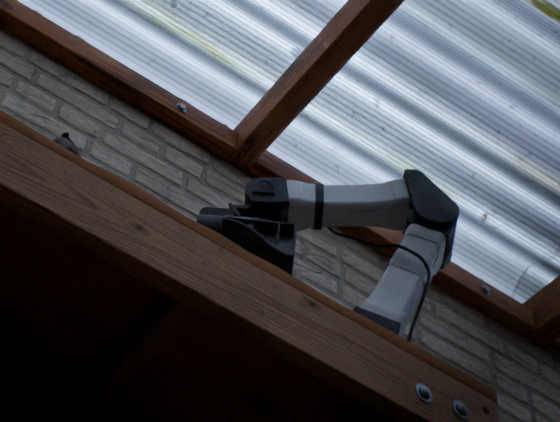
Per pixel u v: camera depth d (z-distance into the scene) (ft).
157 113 8.212
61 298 3.925
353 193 5.202
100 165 7.533
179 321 3.605
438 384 3.761
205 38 8.234
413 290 4.649
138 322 3.853
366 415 4.024
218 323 3.488
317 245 8.245
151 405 4.190
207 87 8.616
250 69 8.317
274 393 4.036
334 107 8.437
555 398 8.519
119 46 8.470
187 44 8.345
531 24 7.845
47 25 8.086
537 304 8.974
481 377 8.187
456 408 3.713
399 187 5.182
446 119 8.269
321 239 8.339
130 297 3.865
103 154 7.625
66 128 7.603
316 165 8.803
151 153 7.943
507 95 8.214
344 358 3.586
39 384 4.225
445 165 8.629
